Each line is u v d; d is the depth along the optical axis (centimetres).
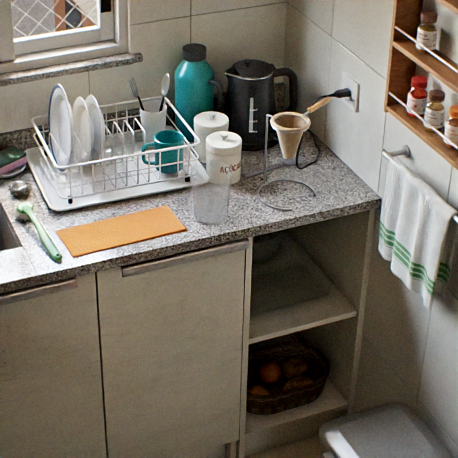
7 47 296.3
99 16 306.2
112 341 285.4
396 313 299.8
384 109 267.7
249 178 301.3
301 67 322.1
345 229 313.9
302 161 308.0
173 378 300.8
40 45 303.3
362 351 324.0
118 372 291.7
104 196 291.8
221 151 292.2
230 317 297.7
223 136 293.8
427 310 283.9
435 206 255.1
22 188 289.6
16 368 277.2
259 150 313.9
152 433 308.5
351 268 315.5
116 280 275.7
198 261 283.2
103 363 288.0
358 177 302.9
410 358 297.6
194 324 293.7
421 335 289.5
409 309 292.6
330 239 324.3
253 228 281.6
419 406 298.2
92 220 282.4
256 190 296.1
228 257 286.6
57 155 294.5
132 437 306.2
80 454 301.6
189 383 304.2
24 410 285.4
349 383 332.5
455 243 264.8
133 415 302.0
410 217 268.5
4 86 299.3
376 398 321.7
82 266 266.2
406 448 280.2
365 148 296.7
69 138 291.0
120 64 307.8
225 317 296.9
